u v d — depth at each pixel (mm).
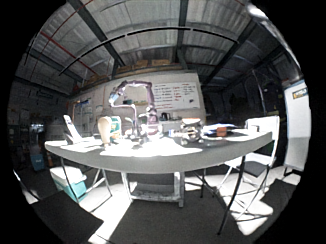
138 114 2322
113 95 635
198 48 2408
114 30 1447
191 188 865
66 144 276
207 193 693
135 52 2802
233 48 1757
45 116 2126
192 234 240
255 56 1636
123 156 180
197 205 558
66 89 3636
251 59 1980
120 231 274
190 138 243
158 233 298
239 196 426
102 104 2434
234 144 161
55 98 2835
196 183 947
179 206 578
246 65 2630
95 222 122
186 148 204
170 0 632
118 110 2375
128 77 2347
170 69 2337
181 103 2236
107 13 747
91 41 1517
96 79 2441
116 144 333
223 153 158
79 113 2372
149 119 896
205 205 525
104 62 2906
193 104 2210
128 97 2369
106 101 2426
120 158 177
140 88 2354
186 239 205
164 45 2485
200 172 1216
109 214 440
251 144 150
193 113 2213
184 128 249
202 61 3428
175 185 805
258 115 1990
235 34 1150
